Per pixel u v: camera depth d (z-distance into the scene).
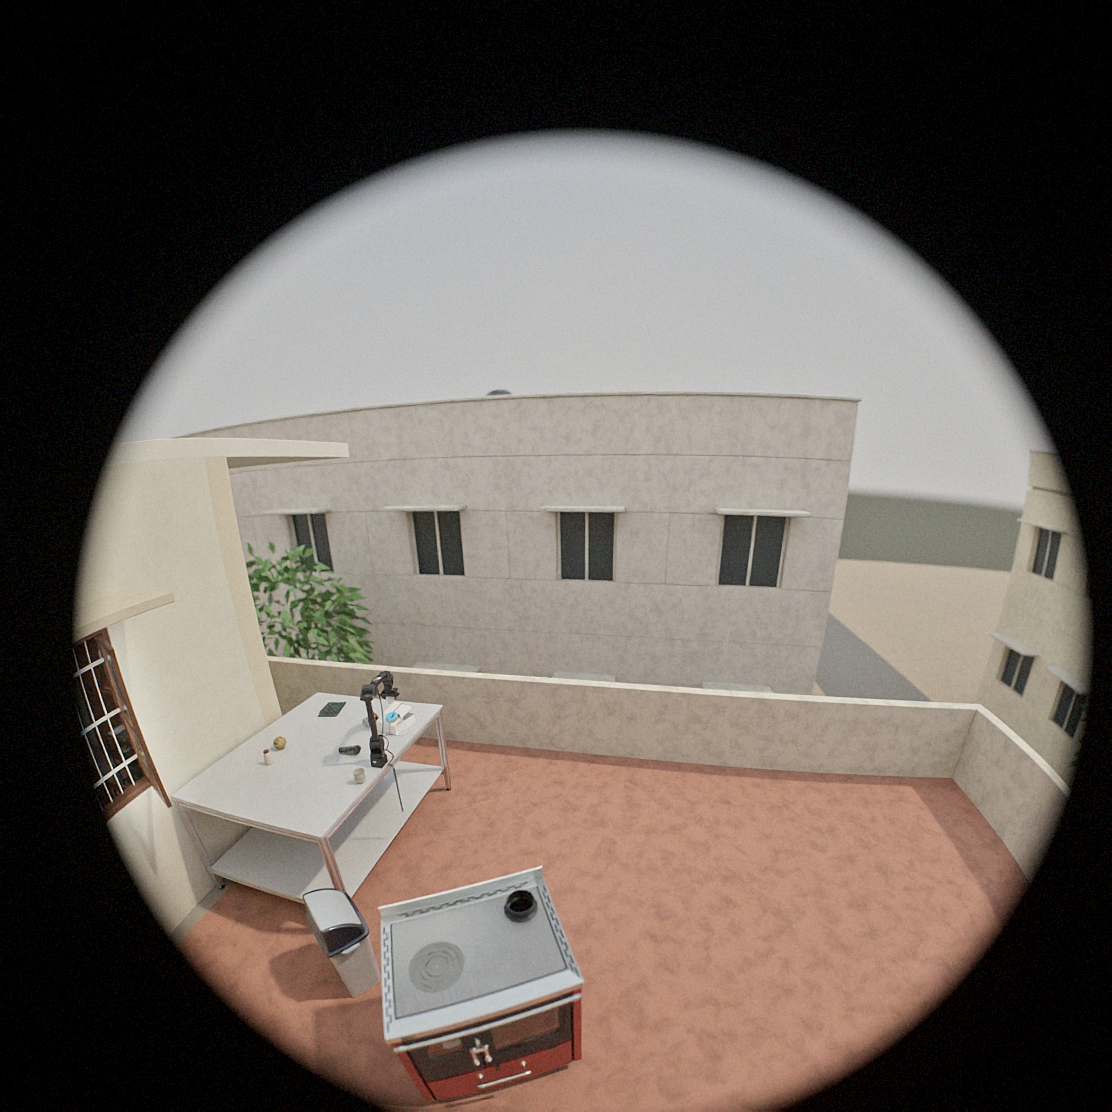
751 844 3.464
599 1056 2.048
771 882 3.102
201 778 2.759
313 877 2.820
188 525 2.673
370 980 2.323
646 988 2.406
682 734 4.411
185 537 2.660
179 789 2.626
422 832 3.589
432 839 3.519
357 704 3.829
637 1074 1.954
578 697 4.454
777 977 2.422
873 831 3.516
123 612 1.852
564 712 4.541
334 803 2.627
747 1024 2.171
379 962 2.506
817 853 3.337
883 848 3.330
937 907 2.741
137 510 2.280
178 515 2.587
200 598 2.819
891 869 3.122
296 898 2.667
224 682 3.055
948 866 3.075
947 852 3.211
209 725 2.927
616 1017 2.249
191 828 2.658
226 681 3.073
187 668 2.741
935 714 3.915
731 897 2.998
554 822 3.727
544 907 2.031
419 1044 1.429
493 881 2.105
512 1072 1.805
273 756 3.056
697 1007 2.286
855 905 2.856
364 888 3.029
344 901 2.321
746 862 3.292
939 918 2.651
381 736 2.989
